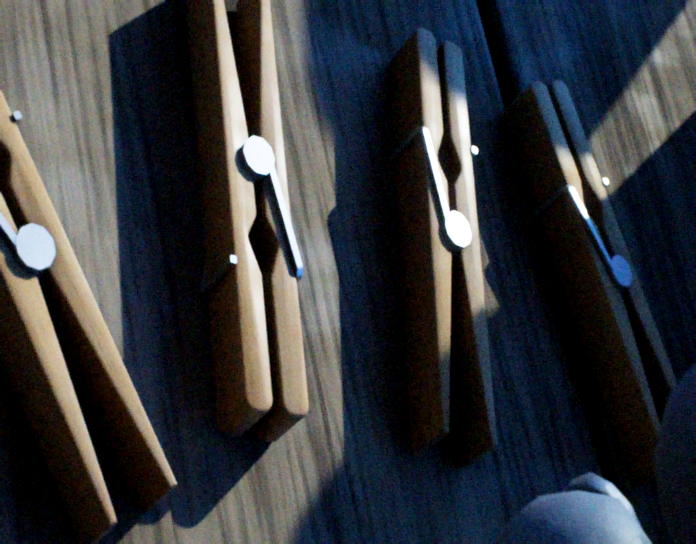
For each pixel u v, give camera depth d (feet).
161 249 0.665
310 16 0.799
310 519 0.658
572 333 0.852
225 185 0.665
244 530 0.632
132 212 0.663
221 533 0.624
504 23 0.920
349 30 0.816
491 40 0.922
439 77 0.808
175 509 0.614
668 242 0.939
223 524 0.626
